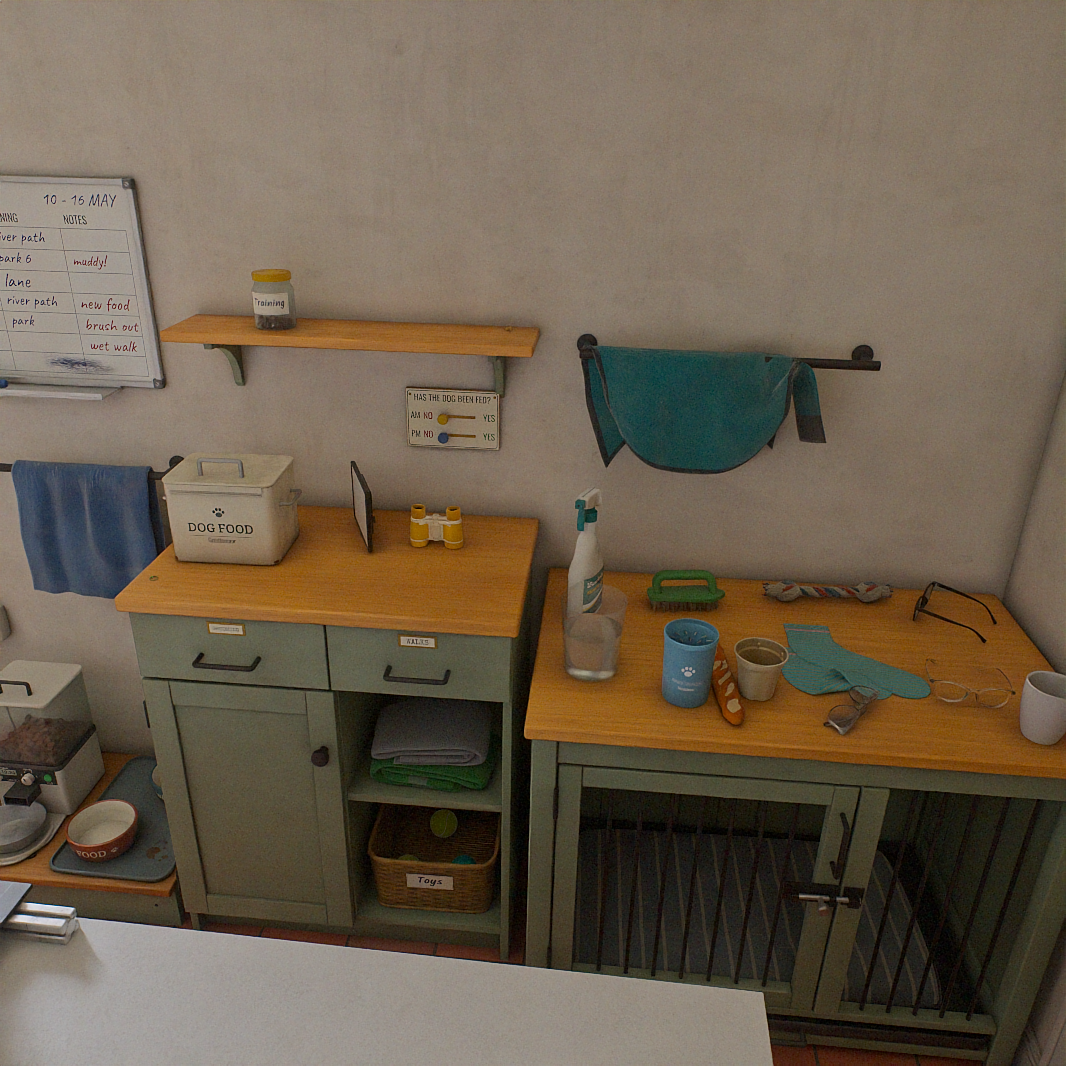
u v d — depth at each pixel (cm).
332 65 167.4
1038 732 149.3
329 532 192.0
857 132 164.1
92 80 172.3
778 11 157.4
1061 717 146.4
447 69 165.9
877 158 165.5
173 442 202.3
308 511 201.8
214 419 199.1
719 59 161.3
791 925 195.7
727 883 205.4
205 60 169.1
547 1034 98.2
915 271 173.0
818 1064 179.6
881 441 187.4
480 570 177.6
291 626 165.7
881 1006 178.1
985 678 168.2
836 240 172.0
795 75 161.2
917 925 198.2
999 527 192.8
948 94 160.2
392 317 186.0
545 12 160.7
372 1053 95.9
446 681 163.4
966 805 197.4
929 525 194.0
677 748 151.2
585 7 159.8
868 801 154.0
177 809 187.1
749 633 181.2
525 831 235.9
